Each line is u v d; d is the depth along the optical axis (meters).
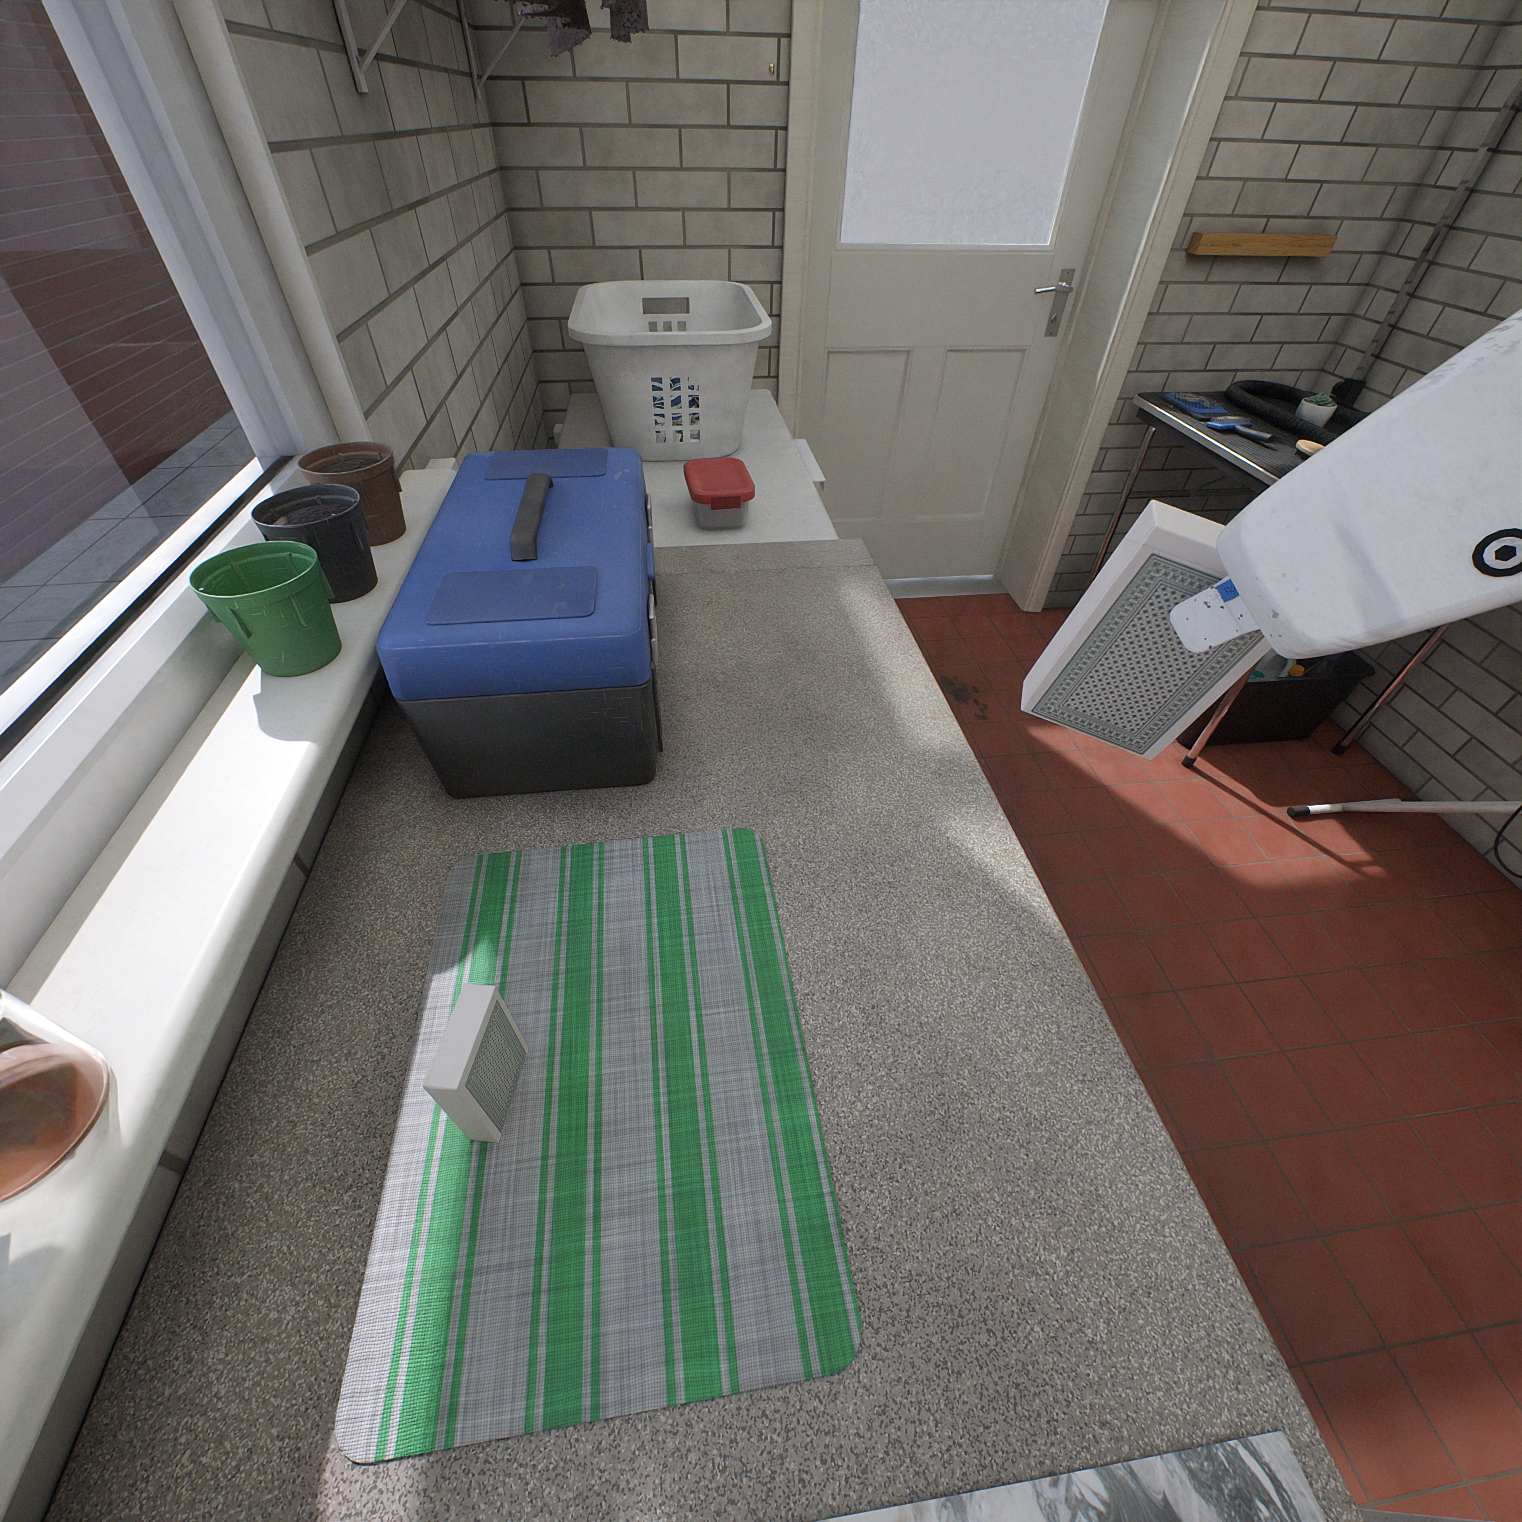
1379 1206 1.181
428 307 0.982
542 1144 0.419
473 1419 0.329
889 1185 0.407
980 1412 0.335
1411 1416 0.985
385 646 0.505
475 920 0.533
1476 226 1.653
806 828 0.608
